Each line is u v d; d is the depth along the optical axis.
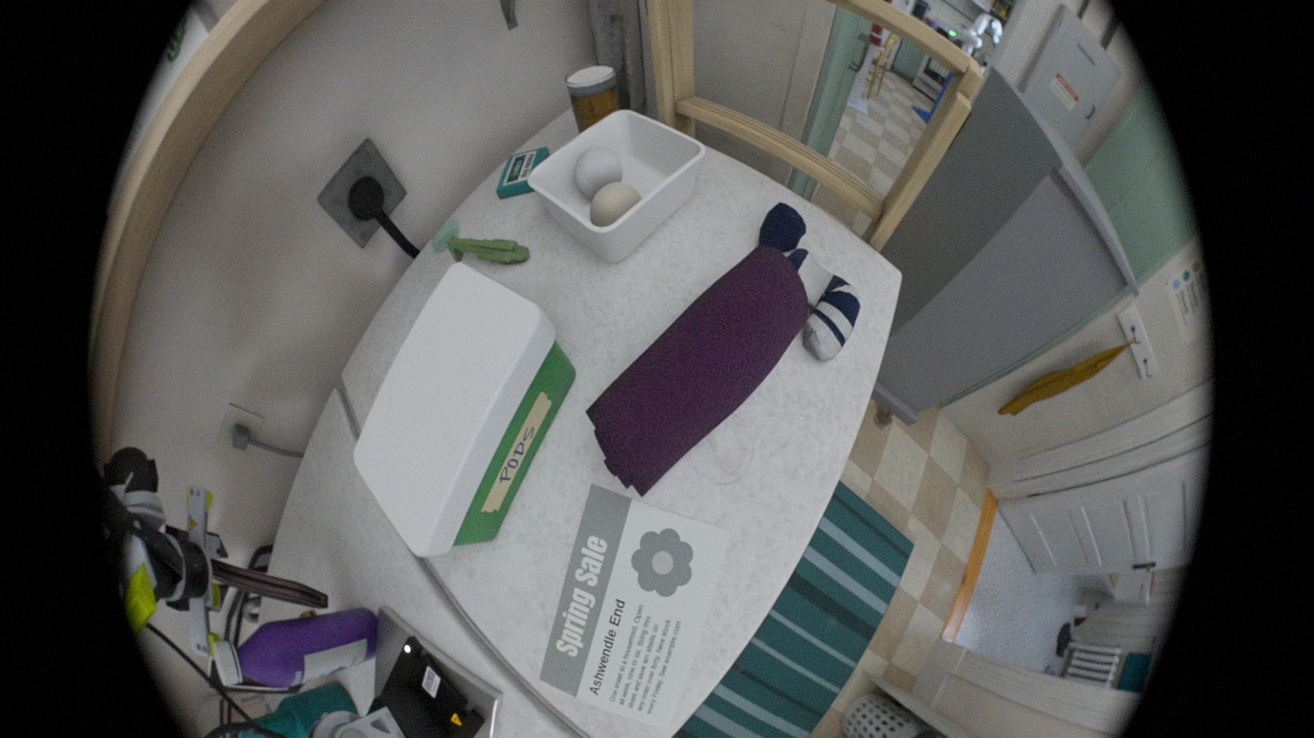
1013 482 0.860
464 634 0.258
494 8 0.306
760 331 0.254
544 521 0.294
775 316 0.259
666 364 0.251
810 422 0.308
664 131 0.363
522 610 0.266
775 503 0.286
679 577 0.271
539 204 0.427
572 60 0.510
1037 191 0.263
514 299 0.232
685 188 0.370
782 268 0.268
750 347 0.251
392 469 0.196
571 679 0.241
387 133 0.307
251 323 0.213
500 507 0.276
